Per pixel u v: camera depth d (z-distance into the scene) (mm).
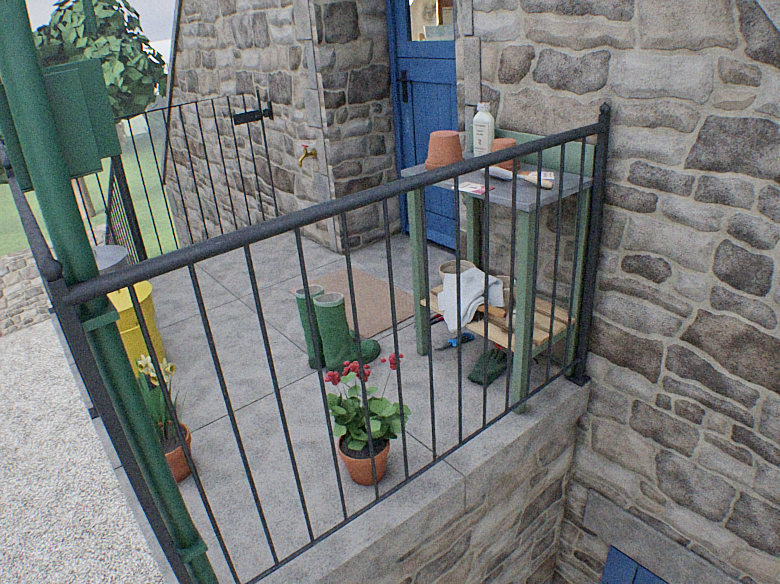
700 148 1493
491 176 1869
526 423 1942
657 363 1863
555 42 1742
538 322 2024
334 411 1691
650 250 1741
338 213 1126
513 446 1886
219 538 1209
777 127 1303
